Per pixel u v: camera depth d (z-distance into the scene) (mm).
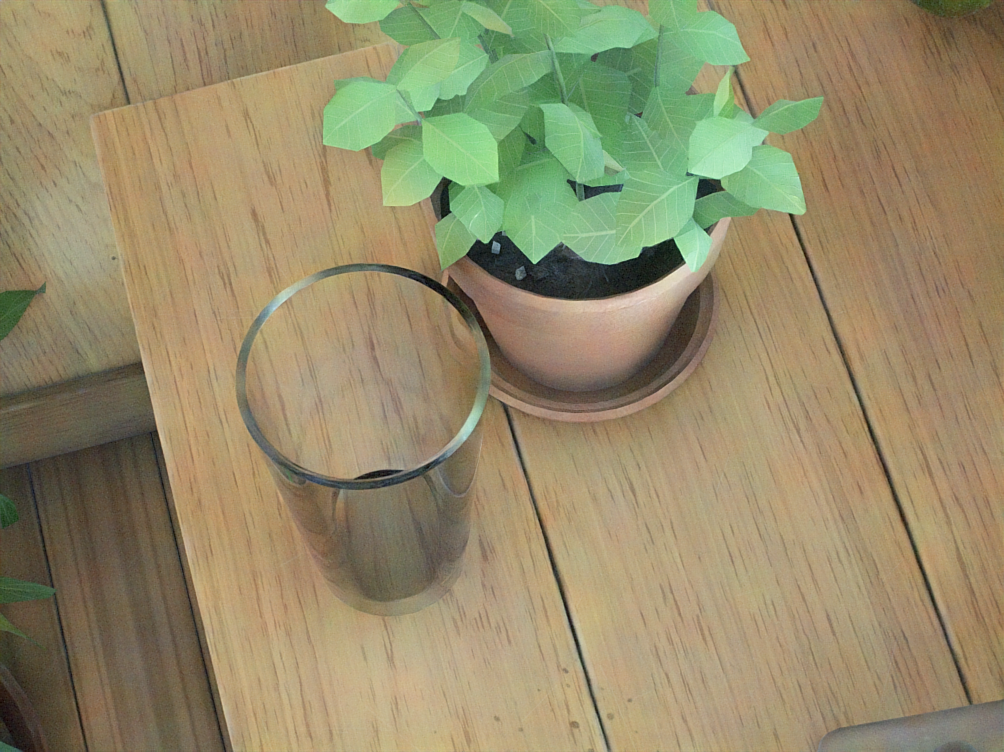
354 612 1028
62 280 1535
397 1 910
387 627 1024
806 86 1138
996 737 853
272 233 1110
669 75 962
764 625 1020
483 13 897
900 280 1091
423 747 1000
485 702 1008
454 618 1025
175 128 1137
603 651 1017
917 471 1049
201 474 1058
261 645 1022
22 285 1528
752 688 1008
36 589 1334
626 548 1037
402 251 1104
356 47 1412
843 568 1030
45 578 1651
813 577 1029
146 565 1654
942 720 857
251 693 1013
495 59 940
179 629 1632
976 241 1099
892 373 1070
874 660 1012
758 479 1050
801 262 1096
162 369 1081
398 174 914
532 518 1045
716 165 873
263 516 1048
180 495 1054
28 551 1660
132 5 1328
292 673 1016
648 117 955
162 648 1627
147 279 1101
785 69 1142
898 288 1089
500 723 1004
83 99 1387
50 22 1322
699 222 956
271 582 1035
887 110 1131
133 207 1119
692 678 1010
